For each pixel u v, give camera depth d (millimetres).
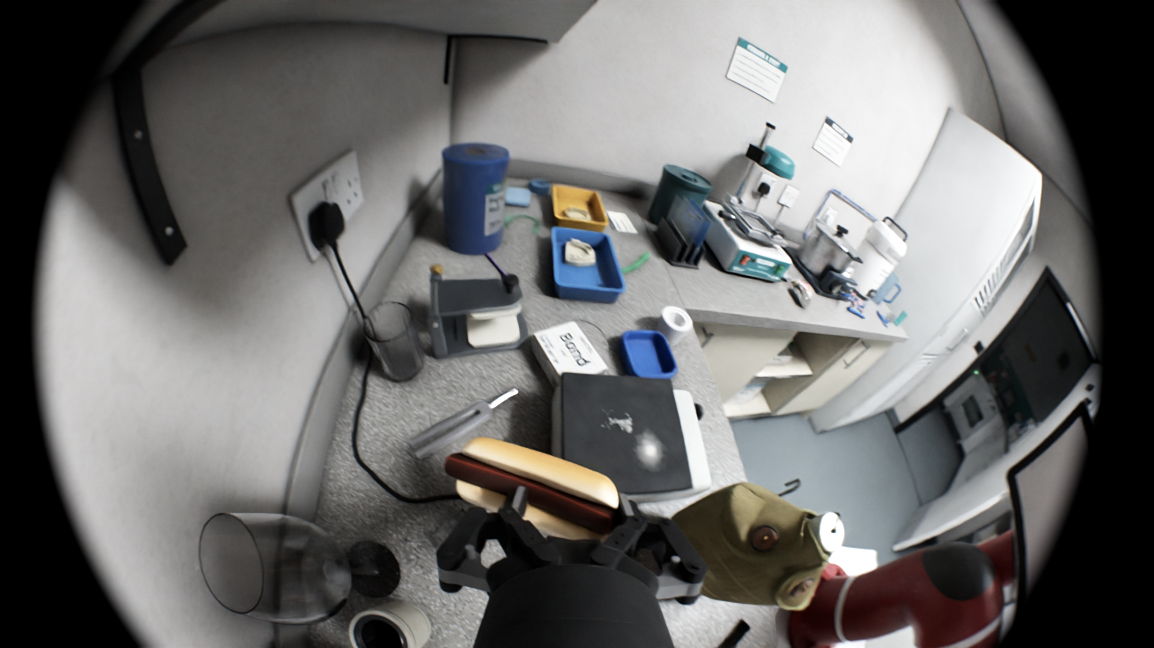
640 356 495
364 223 388
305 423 255
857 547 957
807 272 893
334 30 161
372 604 190
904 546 799
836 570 309
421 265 551
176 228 75
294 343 246
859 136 714
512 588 83
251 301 174
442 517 284
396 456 317
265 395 194
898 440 1561
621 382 357
